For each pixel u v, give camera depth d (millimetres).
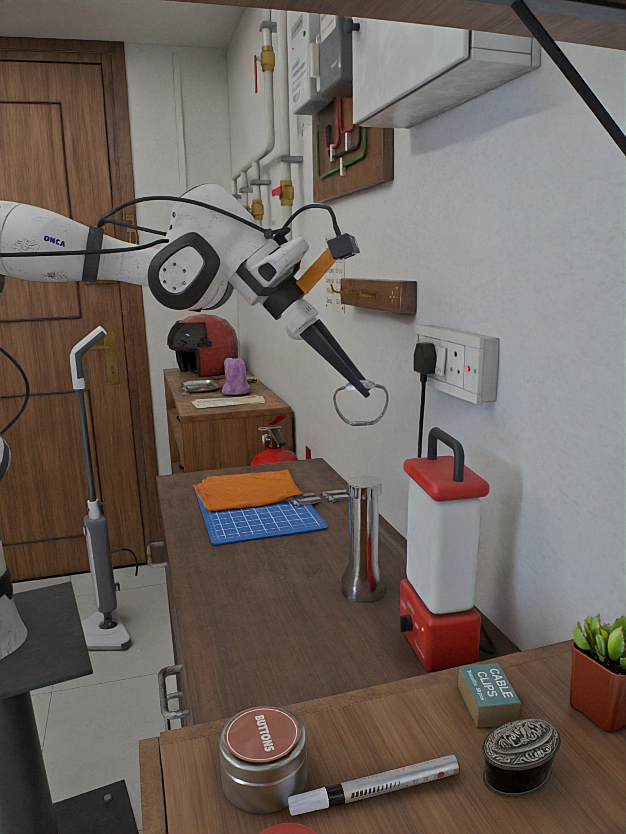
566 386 647
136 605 2399
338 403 1398
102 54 2197
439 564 697
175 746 521
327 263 845
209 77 2321
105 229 2356
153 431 2582
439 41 646
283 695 699
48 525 2568
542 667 614
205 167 2399
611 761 491
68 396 2467
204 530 1145
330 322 1399
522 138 675
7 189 2223
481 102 744
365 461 1262
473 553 701
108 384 2501
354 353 1266
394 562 1008
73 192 2291
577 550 653
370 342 1176
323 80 1043
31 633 1125
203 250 825
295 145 1538
